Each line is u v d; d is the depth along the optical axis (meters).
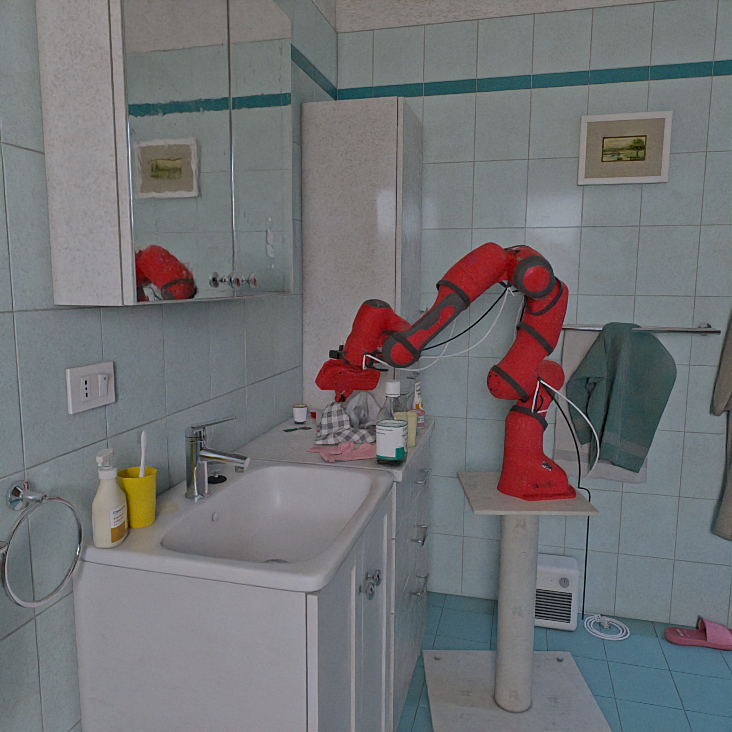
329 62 2.330
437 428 2.509
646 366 2.160
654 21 2.126
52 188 0.989
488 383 1.734
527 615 1.824
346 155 2.043
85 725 1.122
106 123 0.950
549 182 2.279
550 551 2.457
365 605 1.285
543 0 2.210
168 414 1.364
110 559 1.052
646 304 2.249
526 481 1.750
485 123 2.309
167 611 1.043
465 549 2.546
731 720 1.855
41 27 0.957
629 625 2.363
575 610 2.297
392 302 2.068
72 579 1.086
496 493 1.792
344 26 2.400
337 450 1.668
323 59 2.263
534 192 2.297
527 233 2.322
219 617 1.018
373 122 2.006
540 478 1.755
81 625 1.094
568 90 2.222
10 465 0.946
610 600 2.422
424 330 1.601
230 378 1.646
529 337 1.685
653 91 2.154
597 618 2.409
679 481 2.299
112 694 1.097
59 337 1.034
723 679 2.046
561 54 2.213
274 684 1.008
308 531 1.467
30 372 0.976
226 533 1.365
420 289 2.453
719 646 2.207
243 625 1.009
